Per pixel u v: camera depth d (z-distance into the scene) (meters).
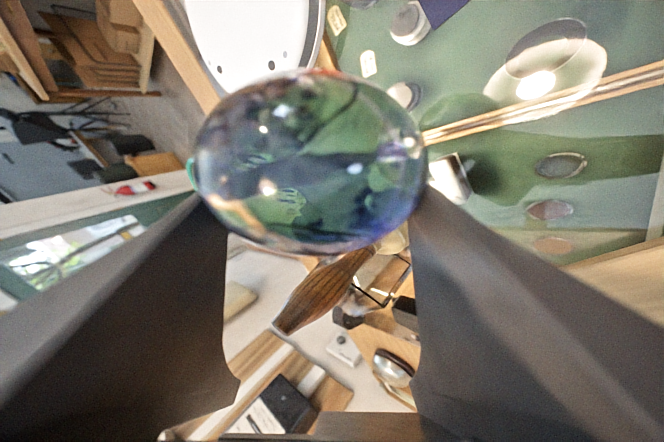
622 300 0.125
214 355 0.072
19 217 1.815
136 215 2.348
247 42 0.158
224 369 0.081
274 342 0.830
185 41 0.236
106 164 3.974
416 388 0.084
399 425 0.066
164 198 2.529
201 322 0.064
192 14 0.174
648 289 0.115
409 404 0.475
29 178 3.693
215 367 0.073
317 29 0.137
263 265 1.660
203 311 0.065
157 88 2.138
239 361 0.789
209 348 0.069
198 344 0.063
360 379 0.615
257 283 1.392
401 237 0.151
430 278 0.063
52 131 2.854
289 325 0.098
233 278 1.584
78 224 2.049
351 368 0.654
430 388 0.070
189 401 0.061
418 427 0.064
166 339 0.051
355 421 0.071
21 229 1.811
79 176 4.098
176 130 2.477
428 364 0.069
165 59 1.751
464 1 0.101
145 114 2.767
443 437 0.055
